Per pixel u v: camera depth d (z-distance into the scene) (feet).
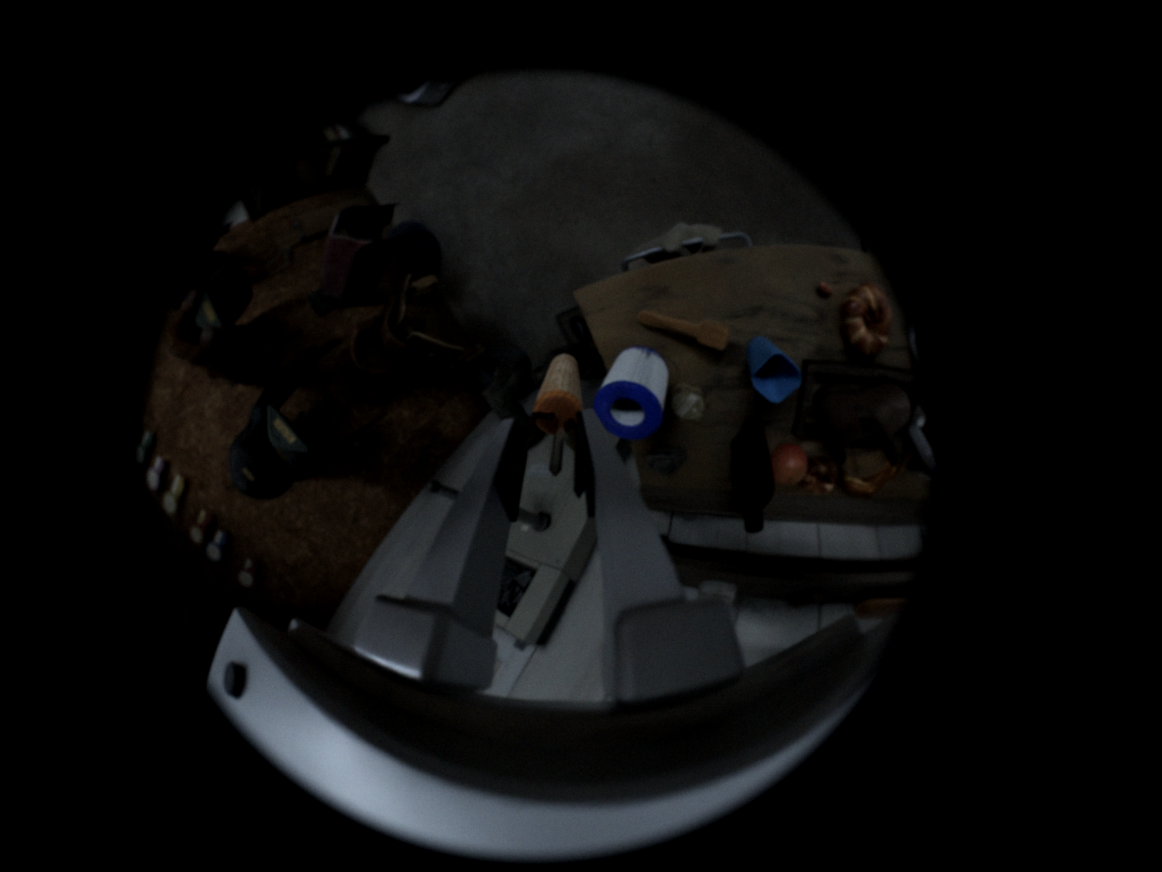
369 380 3.119
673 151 0.821
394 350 2.410
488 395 2.333
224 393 1.451
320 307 2.519
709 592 0.980
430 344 2.584
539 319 4.084
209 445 1.302
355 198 2.068
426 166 1.778
